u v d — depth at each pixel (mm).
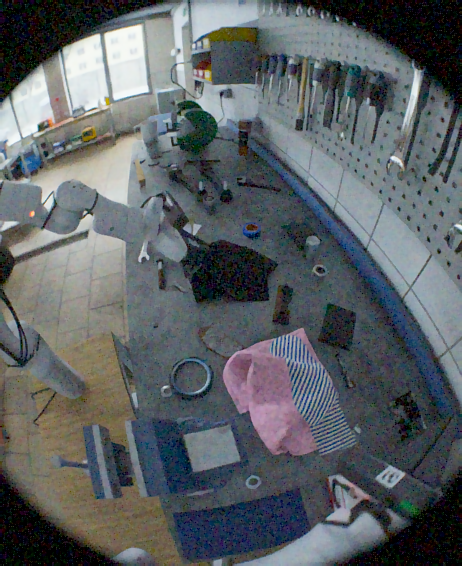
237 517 366
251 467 438
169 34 2923
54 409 635
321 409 477
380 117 461
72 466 297
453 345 444
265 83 934
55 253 2162
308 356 567
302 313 662
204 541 328
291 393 503
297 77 700
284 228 857
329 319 632
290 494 392
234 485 414
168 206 509
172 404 525
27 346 434
